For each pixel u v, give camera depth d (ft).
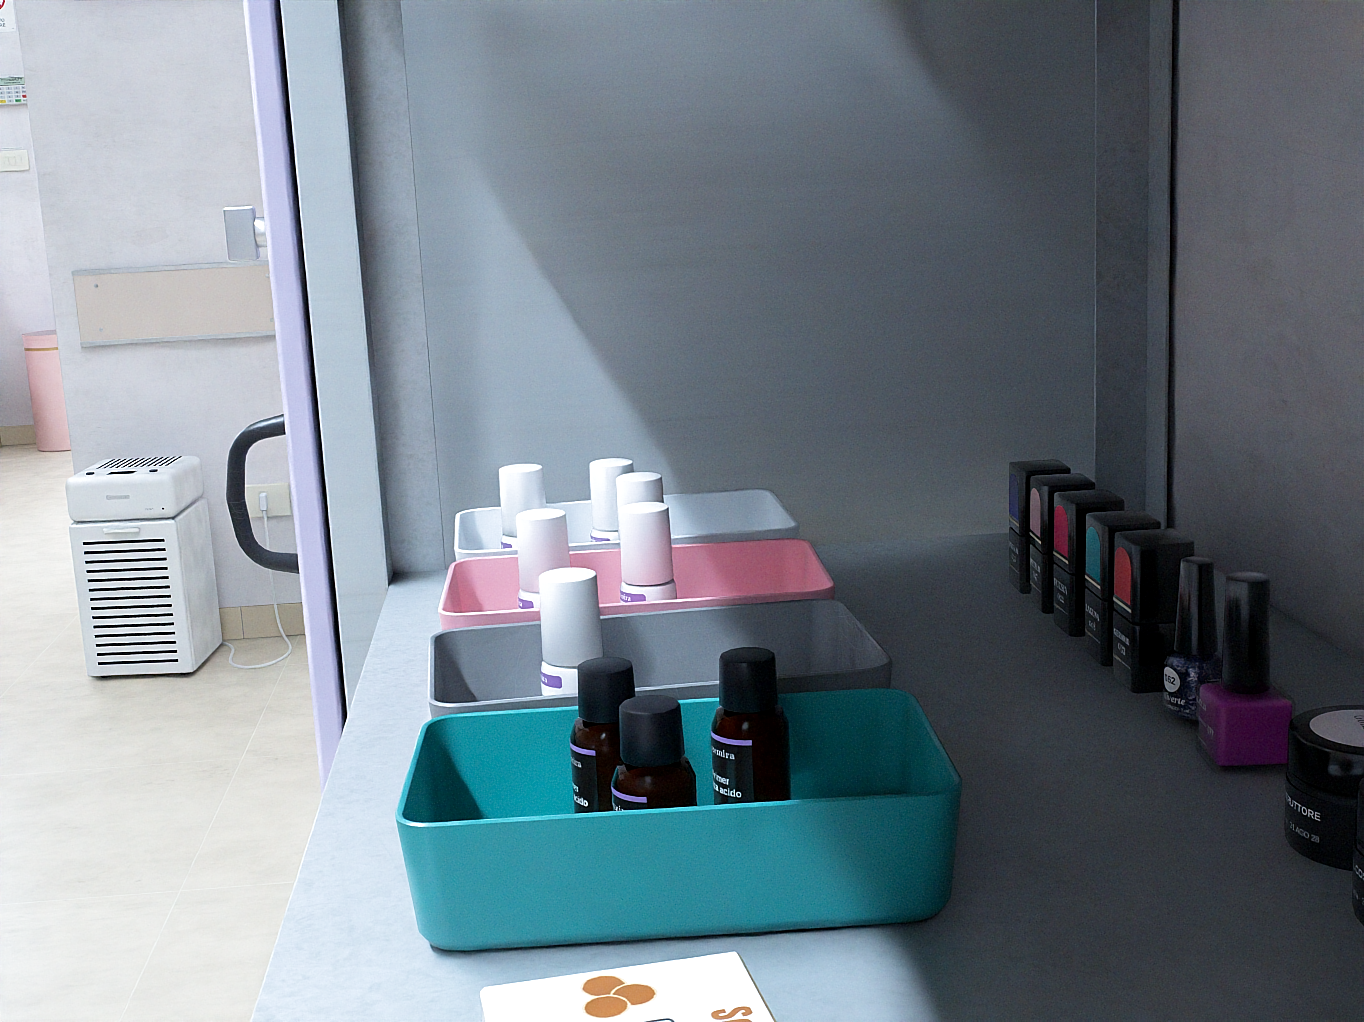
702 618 2.374
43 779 10.802
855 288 3.388
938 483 3.483
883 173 3.345
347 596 3.443
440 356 3.358
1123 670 2.416
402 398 3.198
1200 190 3.016
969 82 3.321
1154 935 1.696
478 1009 1.621
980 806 2.032
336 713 3.500
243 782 10.576
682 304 3.370
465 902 1.703
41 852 9.670
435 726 1.978
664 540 2.614
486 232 3.314
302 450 3.383
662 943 1.733
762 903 1.717
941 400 3.447
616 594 2.739
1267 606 2.069
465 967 1.704
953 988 1.614
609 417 3.406
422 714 2.457
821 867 1.708
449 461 3.402
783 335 3.397
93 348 13.135
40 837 9.884
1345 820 1.800
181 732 11.541
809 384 3.421
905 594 2.941
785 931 1.745
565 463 3.419
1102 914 1.746
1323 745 1.809
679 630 2.373
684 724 2.000
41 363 22.488
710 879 1.707
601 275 3.347
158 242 13.007
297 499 3.403
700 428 3.424
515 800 2.004
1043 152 3.359
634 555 2.610
